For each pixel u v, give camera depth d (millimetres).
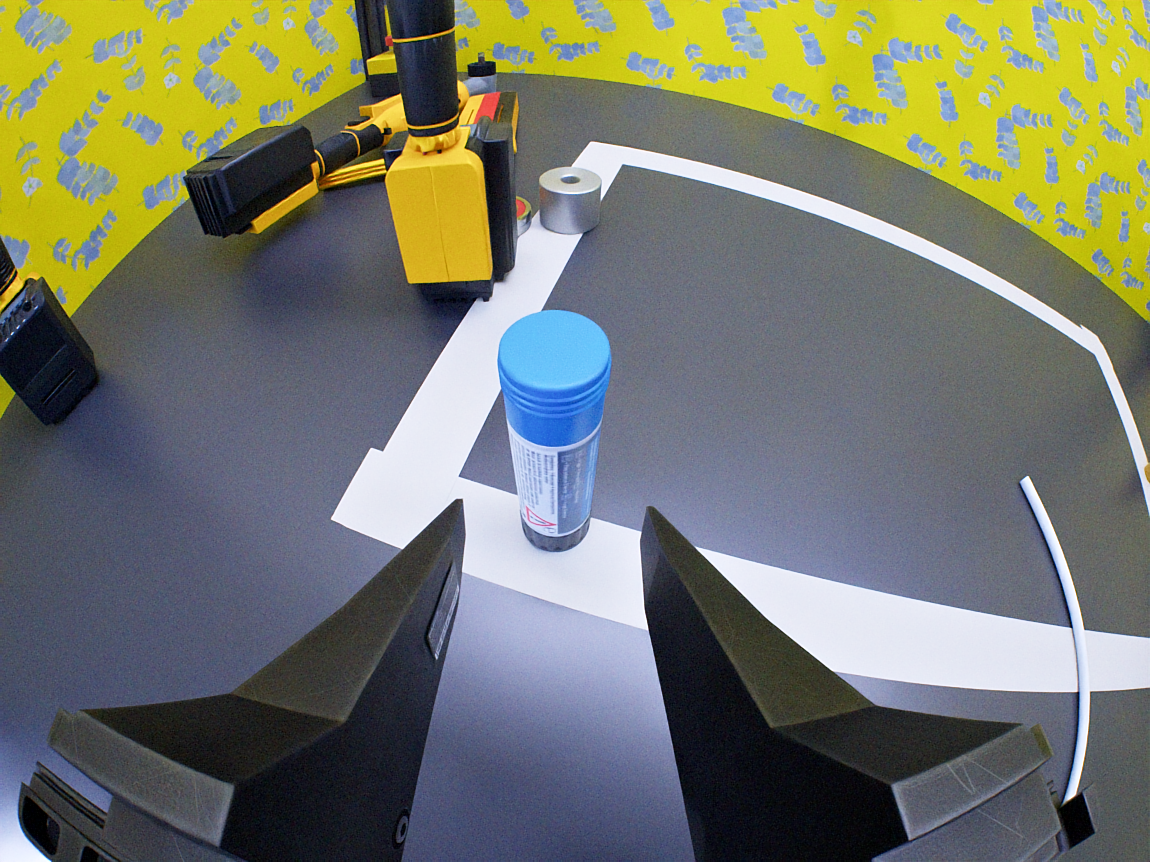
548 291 261
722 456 206
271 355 233
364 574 172
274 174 256
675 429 213
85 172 225
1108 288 385
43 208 195
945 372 243
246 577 166
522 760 138
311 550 175
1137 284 345
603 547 182
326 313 251
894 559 178
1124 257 337
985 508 191
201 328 247
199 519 178
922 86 362
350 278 268
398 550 178
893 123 419
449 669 154
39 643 125
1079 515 186
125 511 176
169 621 150
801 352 243
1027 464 207
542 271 271
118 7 150
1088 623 148
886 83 383
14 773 72
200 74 297
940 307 280
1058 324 296
